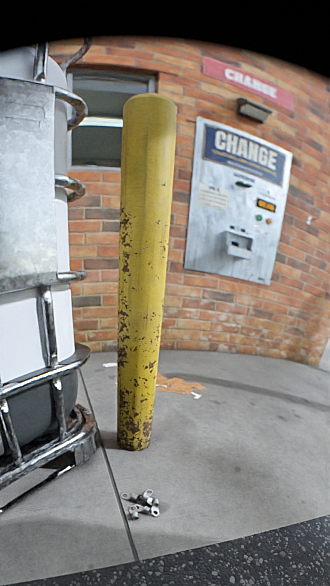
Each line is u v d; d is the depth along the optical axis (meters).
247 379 1.358
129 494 0.741
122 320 0.552
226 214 0.875
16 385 0.485
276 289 1.299
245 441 0.937
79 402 1.073
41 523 0.674
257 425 1.022
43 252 0.321
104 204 0.794
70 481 0.771
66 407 0.666
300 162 0.492
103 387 1.171
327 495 0.780
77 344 0.647
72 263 1.042
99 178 0.662
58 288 0.428
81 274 0.418
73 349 0.588
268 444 0.938
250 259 1.066
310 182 0.601
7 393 0.478
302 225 0.884
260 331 1.569
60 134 0.156
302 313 1.453
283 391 1.308
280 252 1.070
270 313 1.453
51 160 0.182
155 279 0.458
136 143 0.194
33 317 0.433
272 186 0.682
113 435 0.919
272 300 1.369
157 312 0.530
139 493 0.748
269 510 0.726
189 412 1.046
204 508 0.721
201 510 0.716
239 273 1.201
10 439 0.568
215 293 1.314
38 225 0.275
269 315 1.466
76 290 1.176
